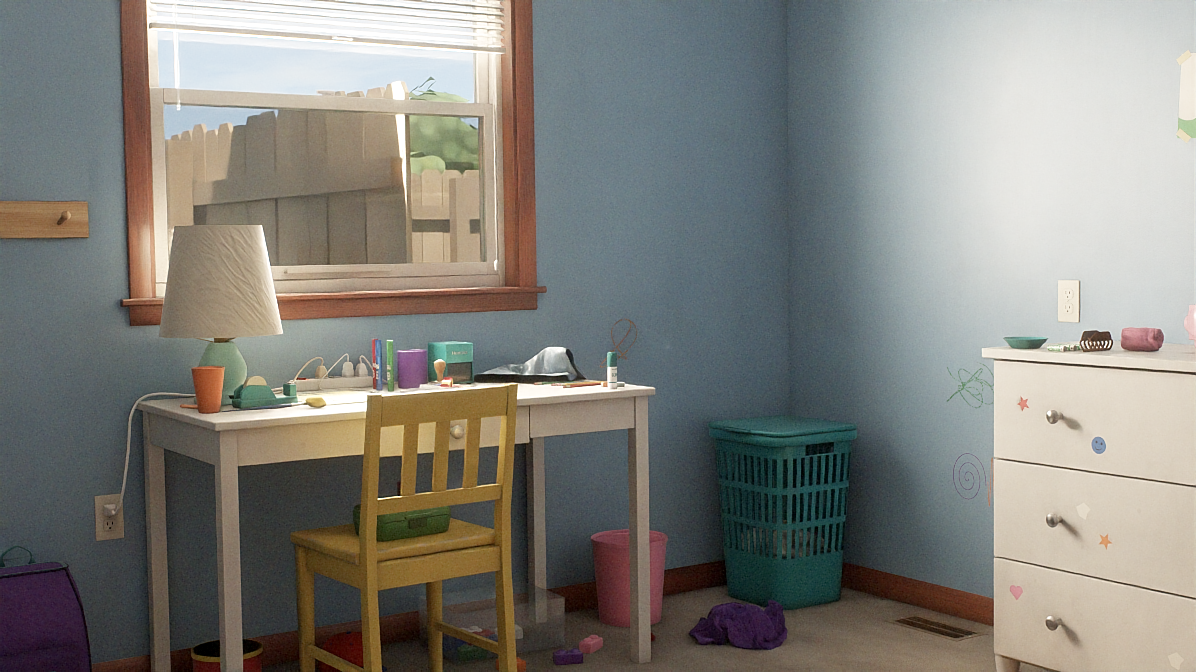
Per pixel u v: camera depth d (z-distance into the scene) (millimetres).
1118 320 3888
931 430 4458
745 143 4840
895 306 4560
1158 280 3782
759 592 4556
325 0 4020
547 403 3735
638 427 3913
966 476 4350
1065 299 4021
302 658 3551
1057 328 4053
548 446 4461
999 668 3728
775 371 4950
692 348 4751
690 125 4711
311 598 3546
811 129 4842
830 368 4816
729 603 4285
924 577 4508
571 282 4484
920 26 4424
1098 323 3941
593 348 4538
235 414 3411
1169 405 3262
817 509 4750
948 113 4347
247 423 3296
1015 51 4132
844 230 4734
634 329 4621
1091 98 3928
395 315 4160
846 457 4572
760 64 4862
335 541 3431
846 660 3951
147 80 3748
